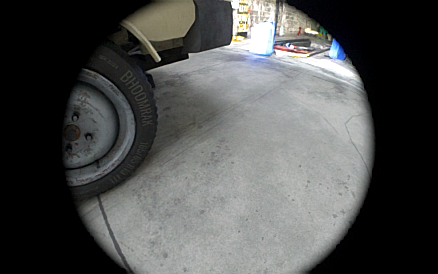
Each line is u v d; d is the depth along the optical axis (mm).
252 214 420
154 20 294
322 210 410
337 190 454
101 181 425
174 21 330
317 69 1470
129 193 477
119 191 482
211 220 412
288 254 334
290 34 4729
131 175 532
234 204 445
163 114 838
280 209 426
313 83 1149
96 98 327
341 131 683
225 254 346
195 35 404
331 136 657
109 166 435
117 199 459
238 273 312
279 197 454
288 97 951
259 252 345
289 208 426
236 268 320
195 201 456
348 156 561
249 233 382
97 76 292
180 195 472
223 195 468
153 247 357
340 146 606
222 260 336
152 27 303
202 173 533
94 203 443
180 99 968
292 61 1677
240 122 756
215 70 1403
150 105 426
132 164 482
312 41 4082
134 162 484
